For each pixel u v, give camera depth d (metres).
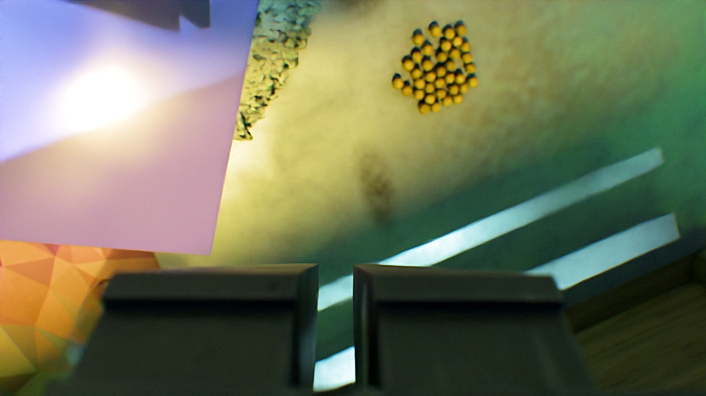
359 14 0.306
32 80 0.247
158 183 0.283
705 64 0.389
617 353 0.445
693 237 0.464
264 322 0.071
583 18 0.346
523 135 0.371
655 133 0.403
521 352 0.068
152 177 0.281
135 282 0.074
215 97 0.273
